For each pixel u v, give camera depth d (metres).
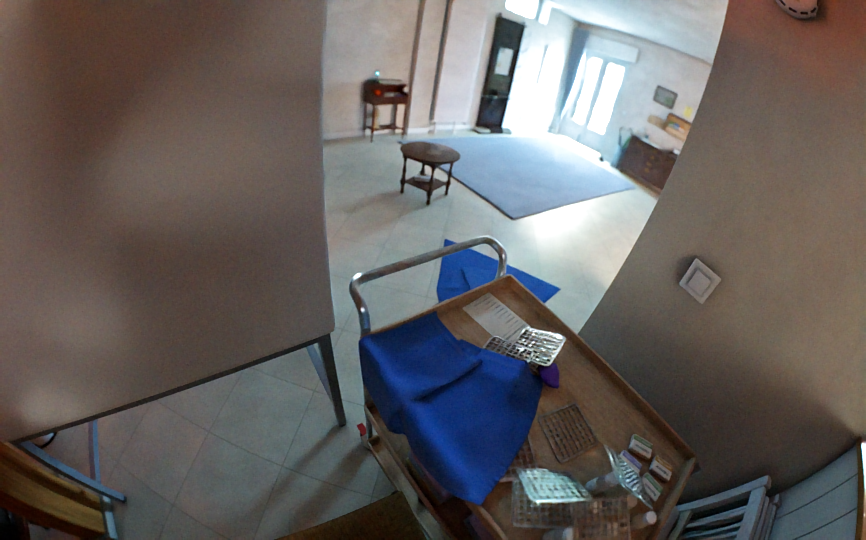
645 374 0.746
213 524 0.804
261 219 0.507
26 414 0.286
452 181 3.341
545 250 2.567
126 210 0.336
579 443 0.527
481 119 5.177
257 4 0.282
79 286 0.326
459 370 0.620
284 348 0.750
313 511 0.964
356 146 3.850
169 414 1.091
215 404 1.204
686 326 0.616
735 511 0.413
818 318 0.306
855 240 0.206
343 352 1.571
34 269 0.244
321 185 0.538
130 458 0.859
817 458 0.265
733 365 0.510
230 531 0.807
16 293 0.224
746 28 0.270
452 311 0.760
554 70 5.342
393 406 0.534
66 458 0.676
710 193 0.492
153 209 0.368
